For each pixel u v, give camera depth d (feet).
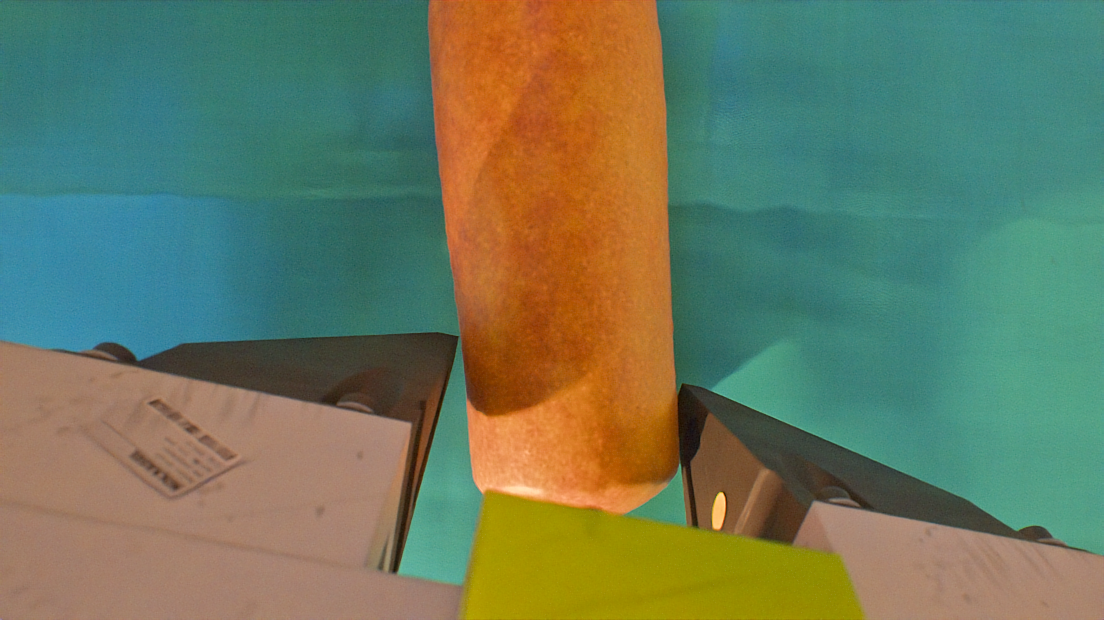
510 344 0.394
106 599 0.167
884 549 0.253
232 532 0.196
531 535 0.170
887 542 0.257
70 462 0.203
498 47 0.391
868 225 0.523
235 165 0.521
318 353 0.340
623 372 0.395
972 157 0.527
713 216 0.523
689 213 0.523
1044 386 0.518
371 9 0.529
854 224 0.523
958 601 0.238
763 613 0.165
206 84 0.524
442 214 0.521
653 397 0.407
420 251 0.519
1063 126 0.529
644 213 0.408
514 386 0.394
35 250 0.516
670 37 0.530
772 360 0.517
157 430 0.220
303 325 0.515
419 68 0.526
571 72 0.388
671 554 0.175
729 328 0.518
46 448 0.205
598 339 0.390
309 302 0.516
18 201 0.518
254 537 0.196
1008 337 0.520
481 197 0.399
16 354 0.236
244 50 0.526
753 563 0.179
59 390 0.226
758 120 0.527
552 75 0.387
